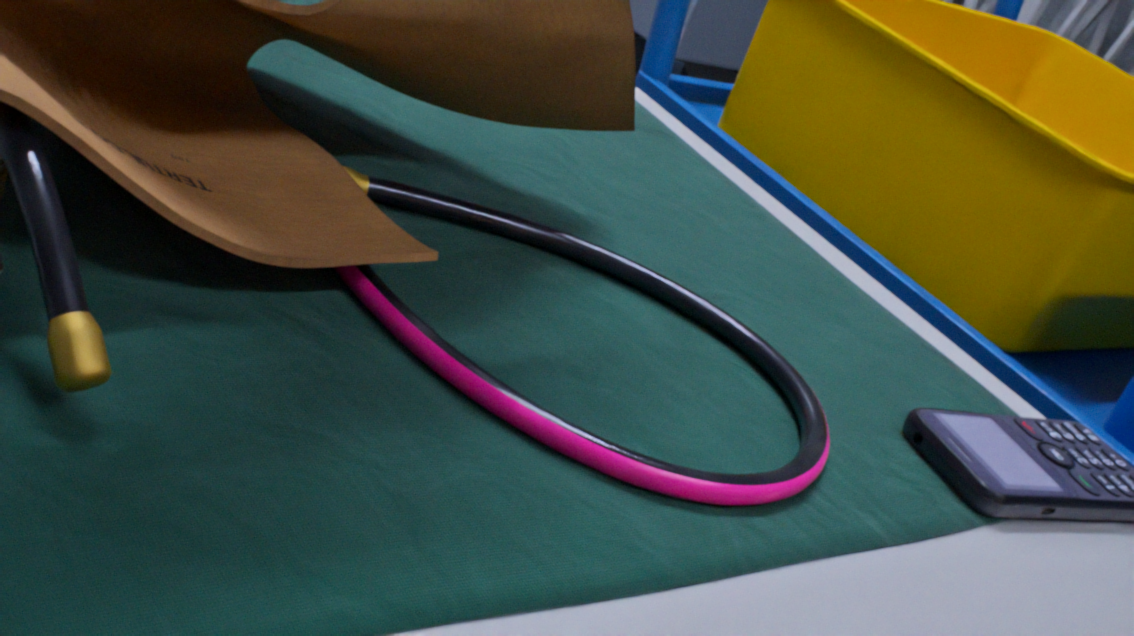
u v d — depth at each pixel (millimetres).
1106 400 827
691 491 448
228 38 621
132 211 481
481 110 625
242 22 618
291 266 449
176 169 483
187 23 592
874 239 887
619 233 646
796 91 938
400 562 368
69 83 500
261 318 452
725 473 460
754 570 435
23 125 379
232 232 448
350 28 474
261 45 643
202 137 521
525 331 519
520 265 570
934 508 521
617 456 443
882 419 576
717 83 1068
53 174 483
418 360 468
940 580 478
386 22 466
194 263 467
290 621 332
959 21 1118
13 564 314
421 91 618
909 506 515
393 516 385
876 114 883
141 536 338
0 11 494
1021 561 515
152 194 408
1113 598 518
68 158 497
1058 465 573
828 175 917
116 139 469
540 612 376
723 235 700
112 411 378
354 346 460
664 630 391
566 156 713
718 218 719
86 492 345
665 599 404
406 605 354
